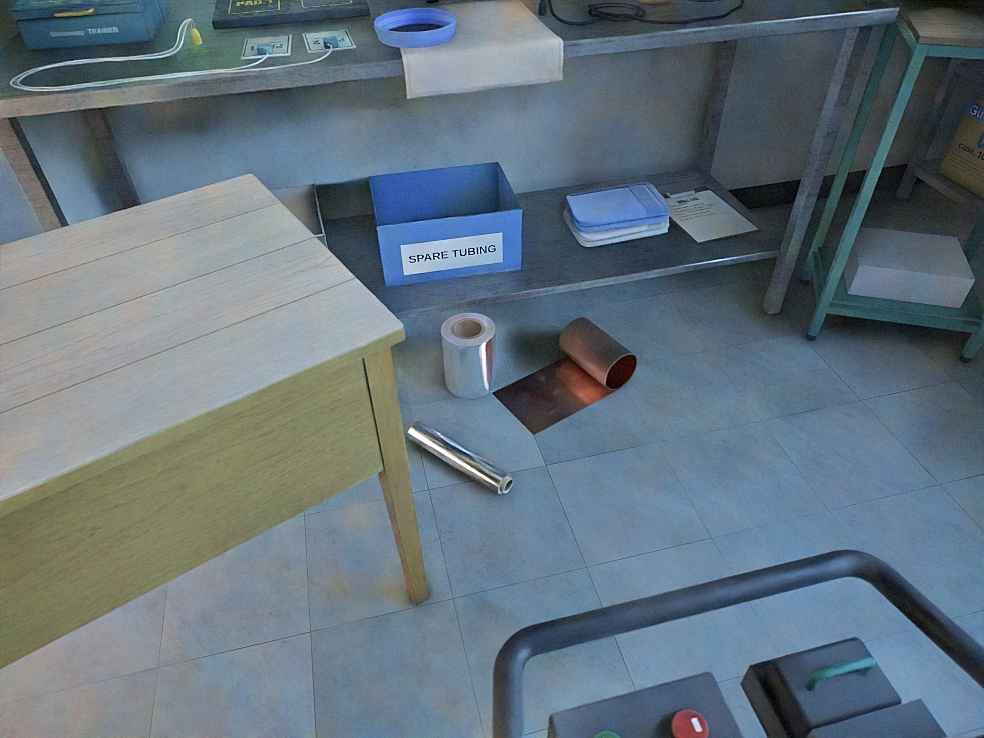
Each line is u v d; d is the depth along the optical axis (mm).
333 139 2125
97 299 1026
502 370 2023
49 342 952
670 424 1845
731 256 2041
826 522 1602
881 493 1660
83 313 1000
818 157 1836
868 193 1759
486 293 1929
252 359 914
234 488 980
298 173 2168
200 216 1207
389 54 1410
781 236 2540
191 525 971
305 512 1657
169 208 1231
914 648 1374
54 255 1121
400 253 1899
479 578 1513
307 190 2026
